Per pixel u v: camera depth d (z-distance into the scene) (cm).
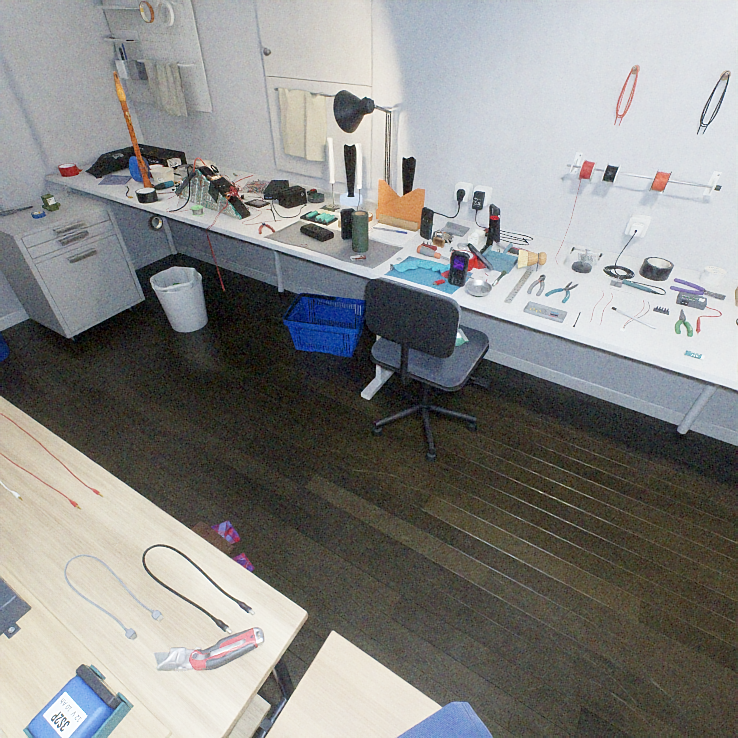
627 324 141.8
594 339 135.4
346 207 220.2
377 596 148.0
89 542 81.6
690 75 142.2
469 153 191.5
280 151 241.0
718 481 184.7
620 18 143.5
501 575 153.8
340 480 183.7
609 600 147.6
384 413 213.7
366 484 182.3
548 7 151.4
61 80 247.7
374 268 170.2
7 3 218.3
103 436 201.2
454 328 142.4
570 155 172.0
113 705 58.7
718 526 168.8
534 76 164.2
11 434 101.6
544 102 167.0
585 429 206.7
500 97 173.7
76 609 72.6
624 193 169.6
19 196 249.6
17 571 77.3
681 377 196.6
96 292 248.4
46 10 231.8
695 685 129.3
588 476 186.2
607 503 176.2
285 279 300.1
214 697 63.6
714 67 138.4
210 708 62.6
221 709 62.5
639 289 159.2
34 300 238.5
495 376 235.5
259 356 247.2
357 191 231.8
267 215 211.2
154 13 235.0
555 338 218.5
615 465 190.7
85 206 235.3
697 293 155.8
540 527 167.9
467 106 181.7
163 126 280.9
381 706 62.9
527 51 161.1
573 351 217.2
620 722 122.6
